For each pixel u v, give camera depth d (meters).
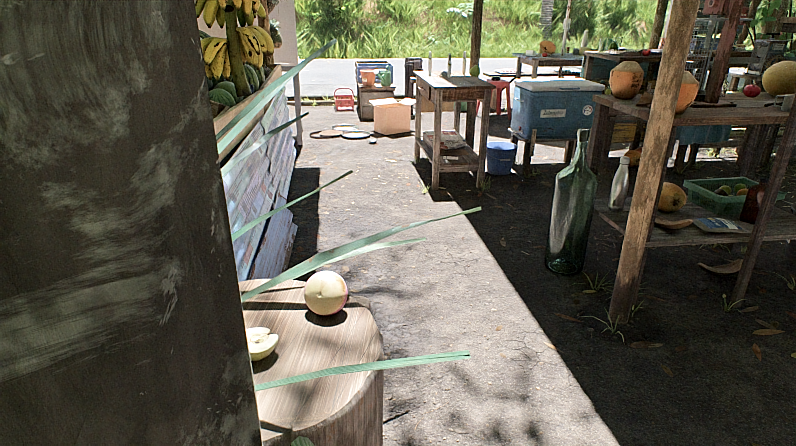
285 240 2.683
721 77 2.077
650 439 1.577
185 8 0.135
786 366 1.904
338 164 4.294
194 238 0.149
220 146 1.410
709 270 2.517
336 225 3.099
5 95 0.105
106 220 0.124
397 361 0.561
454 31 14.505
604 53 3.991
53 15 0.106
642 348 1.999
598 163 2.497
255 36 2.123
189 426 0.159
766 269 2.612
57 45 0.108
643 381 1.822
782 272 2.583
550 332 2.093
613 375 1.851
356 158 4.466
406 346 2.000
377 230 3.034
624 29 15.083
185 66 0.138
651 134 1.830
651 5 15.619
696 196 2.591
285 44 4.431
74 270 0.123
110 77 0.116
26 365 0.126
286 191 3.355
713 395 1.758
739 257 2.736
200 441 0.165
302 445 0.401
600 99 2.346
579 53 5.916
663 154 1.847
